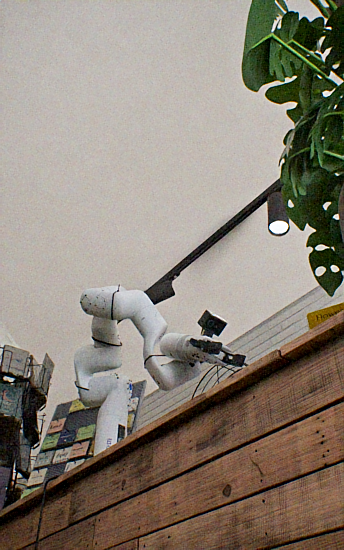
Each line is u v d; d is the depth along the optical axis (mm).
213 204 2830
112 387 1793
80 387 1814
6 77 2287
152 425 1400
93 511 1526
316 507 945
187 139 2521
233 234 3000
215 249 3093
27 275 3277
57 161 2622
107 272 3252
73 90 2332
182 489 1250
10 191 2769
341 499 912
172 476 1303
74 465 2030
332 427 983
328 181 1442
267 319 3601
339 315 1037
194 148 2560
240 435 1169
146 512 1325
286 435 1063
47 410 4650
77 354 1837
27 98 2362
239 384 1212
